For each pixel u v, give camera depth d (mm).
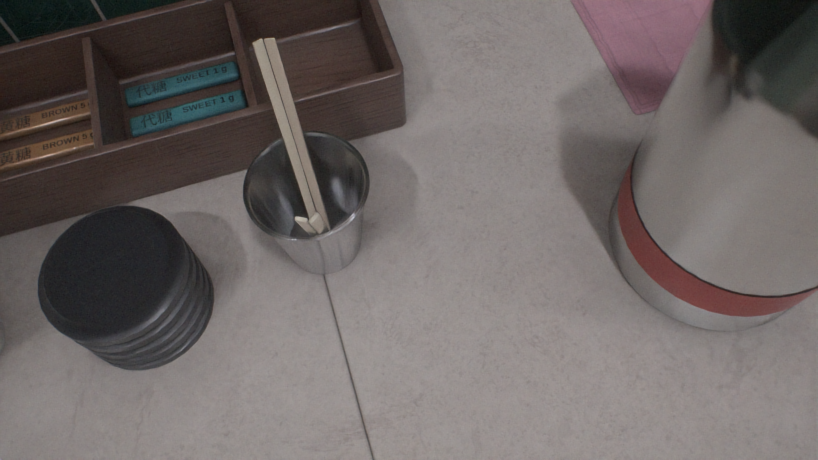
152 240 388
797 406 396
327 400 409
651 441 391
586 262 441
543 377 410
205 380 418
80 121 500
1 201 433
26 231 468
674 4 531
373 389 411
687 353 412
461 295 435
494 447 393
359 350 422
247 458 396
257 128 444
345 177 425
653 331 419
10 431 409
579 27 526
